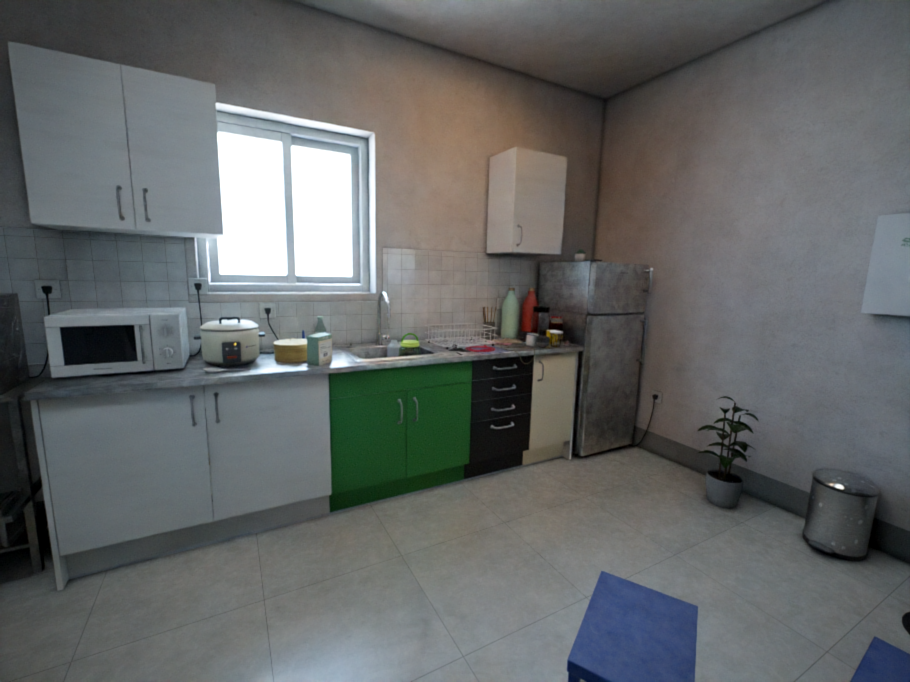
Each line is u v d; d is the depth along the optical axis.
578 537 2.169
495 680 1.393
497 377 2.655
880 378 2.083
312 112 2.421
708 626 1.631
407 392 2.365
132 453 1.781
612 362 3.054
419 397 2.406
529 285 3.358
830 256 2.229
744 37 2.526
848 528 2.020
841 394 2.220
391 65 2.593
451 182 2.906
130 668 1.403
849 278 2.166
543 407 2.884
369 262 2.841
